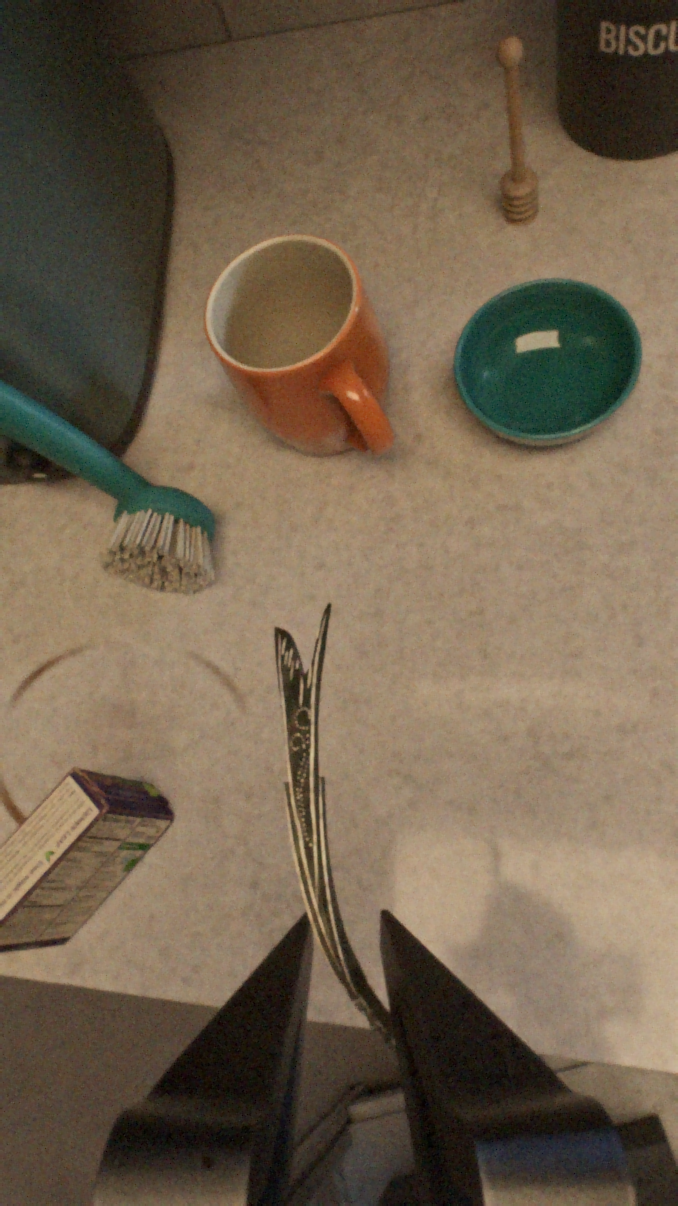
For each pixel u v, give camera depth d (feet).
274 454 1.591
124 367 1.584
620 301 1.509
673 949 1.188
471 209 1.647
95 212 1.494
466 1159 0.372
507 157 1.663
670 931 1.195
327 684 1.430
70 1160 4.160
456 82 1.752
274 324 1.521
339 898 1.320
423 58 1.793
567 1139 0.360
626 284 1.516
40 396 1.427
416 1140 0.486
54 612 1.606
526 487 1.447
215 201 1.817
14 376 1.367
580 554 1.389
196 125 1.899
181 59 1.975
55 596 1.617
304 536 1.524
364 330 1.304
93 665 1.551
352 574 1.479
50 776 1.506
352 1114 3.503
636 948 1.199
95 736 1.507
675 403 1.427
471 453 1.492
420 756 1.355
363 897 1.312
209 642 1.507
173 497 1.421
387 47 1.828
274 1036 0.456
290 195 1.771
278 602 1.498
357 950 1.291
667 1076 3.243
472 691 1.366
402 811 1.336
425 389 1.553
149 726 1.487
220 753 1.440
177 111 1.927
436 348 1.573
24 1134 4.252
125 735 1.493
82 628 1.581
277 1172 0.465
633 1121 3.211
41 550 1.656
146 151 1.700
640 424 1.431
